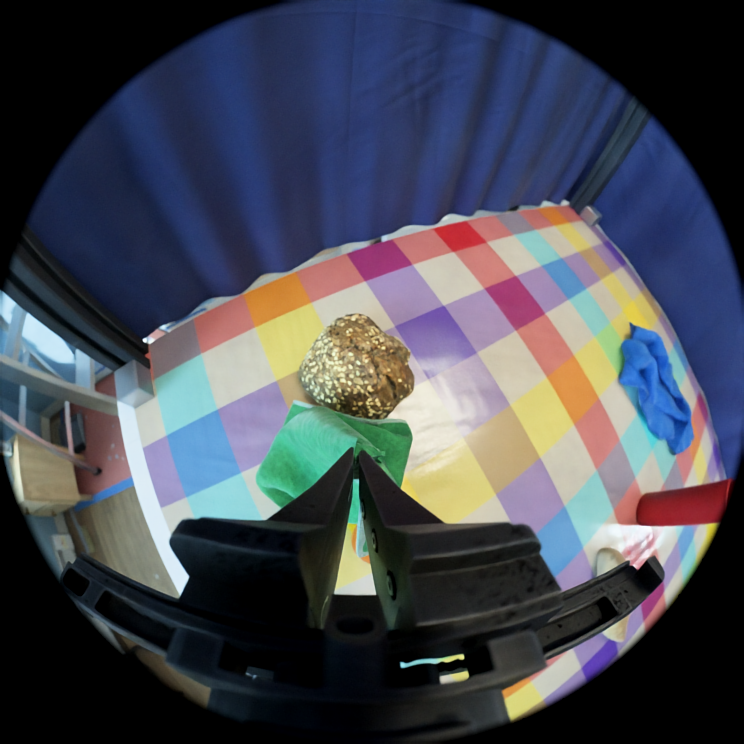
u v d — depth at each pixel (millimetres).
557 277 387
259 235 275
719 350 276
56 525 681
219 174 186
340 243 358
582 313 364
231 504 235
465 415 289
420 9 91
